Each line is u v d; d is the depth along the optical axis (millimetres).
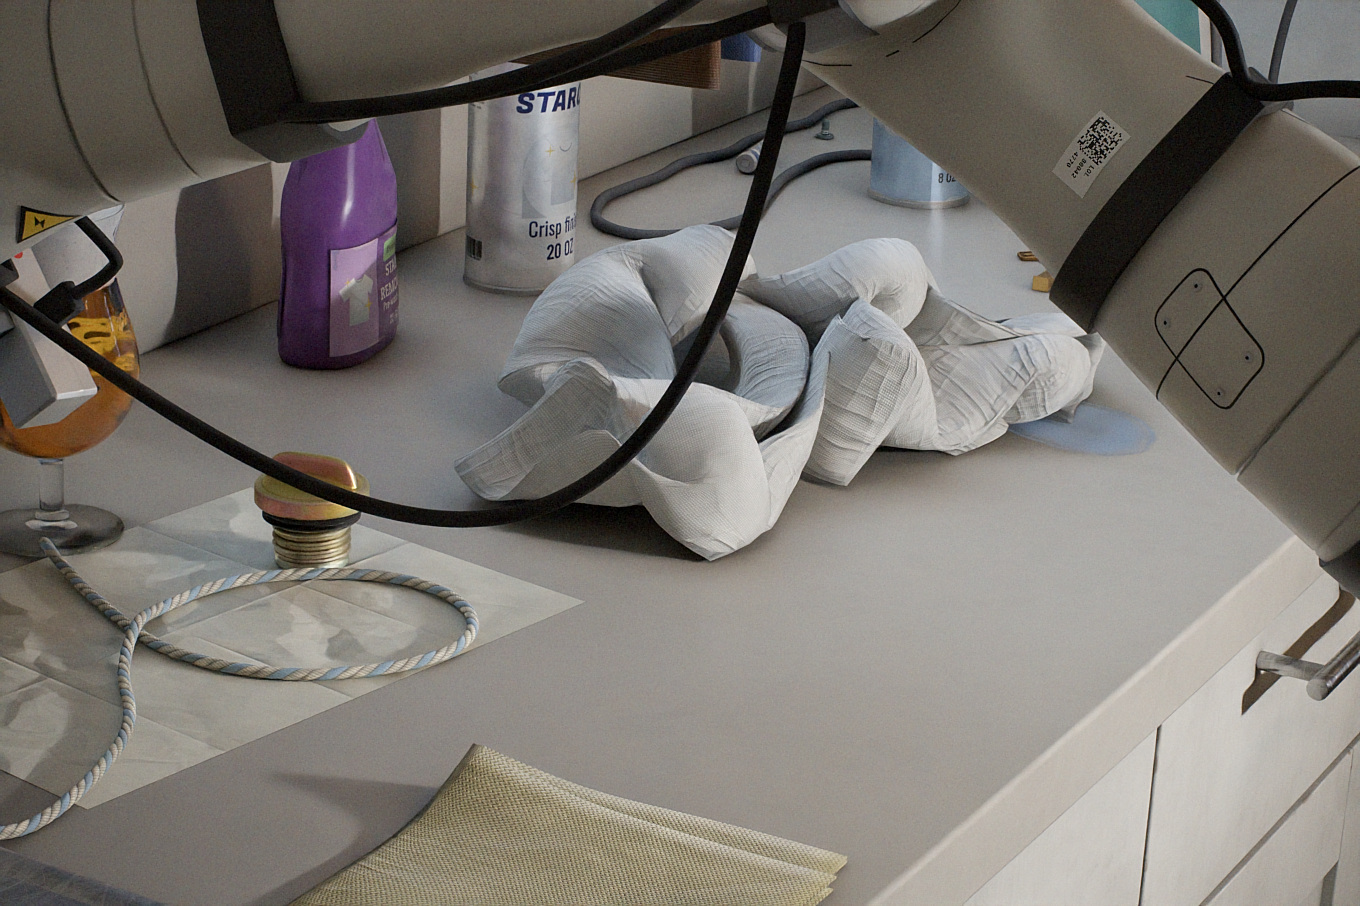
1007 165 939
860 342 1634
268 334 1826
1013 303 1939
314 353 1765
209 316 1829
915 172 2125
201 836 1234
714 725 1352
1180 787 1552
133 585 1469
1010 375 1694
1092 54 933
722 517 1527
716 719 1358
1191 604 1498
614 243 2026
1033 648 1442
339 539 1490
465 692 1374
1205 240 888
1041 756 1336
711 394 1551
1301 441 875
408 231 1992
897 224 2094
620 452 951
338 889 1184
